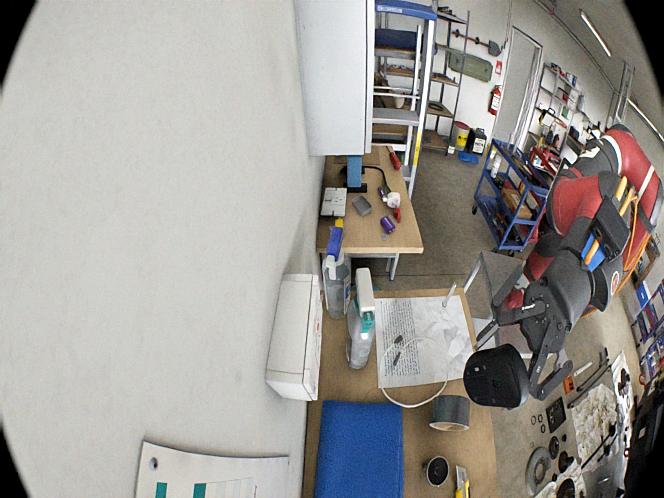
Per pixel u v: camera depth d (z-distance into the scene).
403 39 0.830
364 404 0.439
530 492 0.583
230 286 0.149
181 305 0.094
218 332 0.130
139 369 0.060
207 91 0.104
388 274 1.748
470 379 0.207
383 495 0.319
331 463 0.354
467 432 0.367
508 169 1.682
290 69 0.292
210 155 0.118
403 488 0.328
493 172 1.711
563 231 0.210
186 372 0.093
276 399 0.243
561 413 0.789
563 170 0.220
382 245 0.602
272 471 0.198
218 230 0.133
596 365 0.804
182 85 0.081
